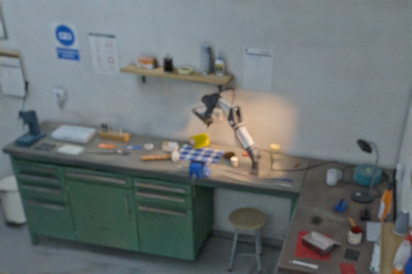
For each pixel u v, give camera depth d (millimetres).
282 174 3633
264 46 3512
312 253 2865
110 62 3805
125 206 3816
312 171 3696
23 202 4030
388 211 3143
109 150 3805
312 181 3570
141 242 3978
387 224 2310
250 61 3587
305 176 3630
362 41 3364
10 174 4596
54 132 3916
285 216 4240
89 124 4140
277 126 3816
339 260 2826
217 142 3992
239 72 3648
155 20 3567
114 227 3952
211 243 4417
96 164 3644
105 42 3728
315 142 3824
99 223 3960
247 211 4039
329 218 3181
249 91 3711
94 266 4075
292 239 2970
